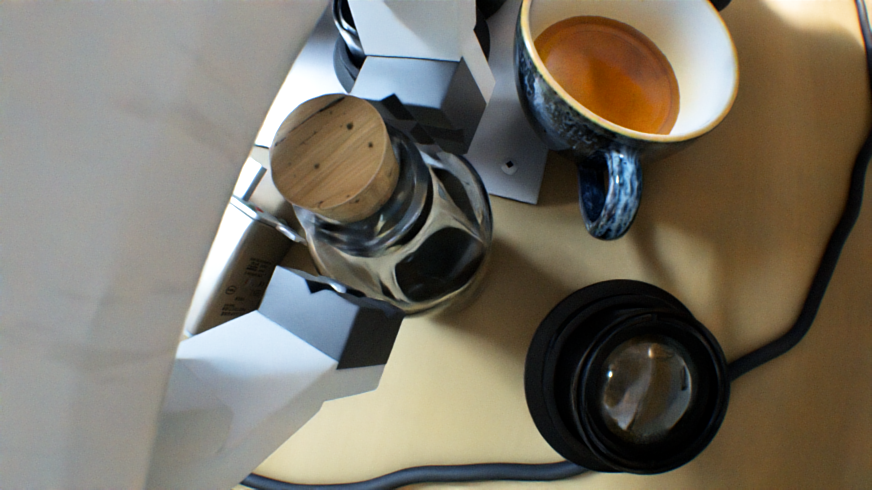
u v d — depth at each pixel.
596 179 0.119
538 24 0.113
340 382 0.052
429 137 0.071
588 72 0.116
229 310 0.133
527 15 0.091
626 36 0.117
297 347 0.052
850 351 0.110
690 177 0.134
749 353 0.115
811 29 0.136
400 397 0.135
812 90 0.131
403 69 0.058
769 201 0.127
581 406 0.070
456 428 0.130
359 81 0.061
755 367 0.114
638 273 0.131
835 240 0.115
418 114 0.059
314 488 0.128
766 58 0.137
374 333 0.057
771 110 0.133
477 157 0.145
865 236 0.116
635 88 0.114
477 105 0.064
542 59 0.117
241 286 0.133
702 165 0.134
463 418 0.130
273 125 0.161
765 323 0.119
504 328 0.134
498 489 0.124
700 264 0.127
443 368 0.135
